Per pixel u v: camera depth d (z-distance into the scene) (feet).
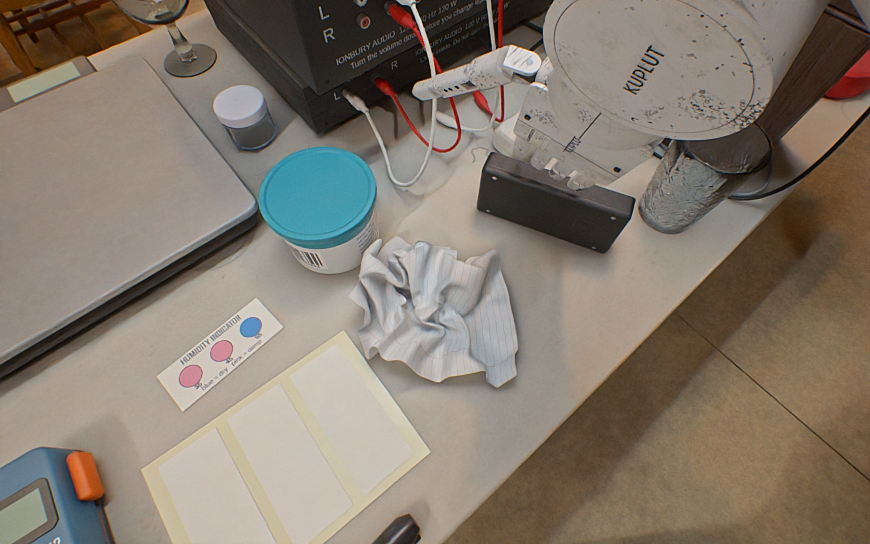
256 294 1.462
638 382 3.742
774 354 3.876
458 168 1.728
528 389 1.329
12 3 3.917
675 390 3.715
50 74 1.760
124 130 1.595
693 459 3.463
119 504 1.170
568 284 1.497
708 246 1.577
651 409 3.639
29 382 1.315
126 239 1.381
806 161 1.772
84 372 1.332
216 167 1.521
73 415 1.273
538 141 1.006
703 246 1.576
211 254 1.530
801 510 3.307
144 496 1.179
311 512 1.161
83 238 1.380
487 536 3.198
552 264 1.532
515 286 1.490
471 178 1.705
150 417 1.274
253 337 1.386
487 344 1.375
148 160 1.531
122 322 1.408
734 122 0.474
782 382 3.760
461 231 1.591
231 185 1.486
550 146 0.996
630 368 3.798
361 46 1.440
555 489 3.349
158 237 1.386
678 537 3.213
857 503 3.334
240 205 1.448
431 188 1.680
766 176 1.733
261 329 1.399
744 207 1.660
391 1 1.392
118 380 1.322
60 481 1.079
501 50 0.843
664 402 3.667
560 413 1.297
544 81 0.794
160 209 1.436
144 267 1.336
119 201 1.448
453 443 1.254
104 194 1.460
